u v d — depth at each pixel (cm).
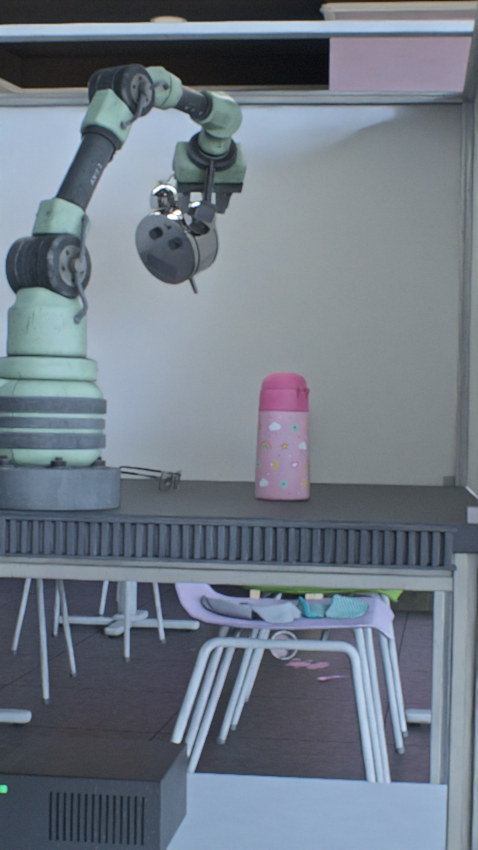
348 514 168.4
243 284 259.5
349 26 216.6
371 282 256.9
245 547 155.7
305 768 360.7
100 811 203.7
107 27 220.8
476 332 229.4
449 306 255.4
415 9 657.9
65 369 166.3
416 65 676.5
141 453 261.6
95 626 603.3
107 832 203.6
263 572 159.5
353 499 202.9
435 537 153.4
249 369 259.4
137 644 556.9
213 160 201.7
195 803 235.0
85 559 162.7
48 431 164.9
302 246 258.3
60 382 166.2
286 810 231.8
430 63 675.6
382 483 256.8
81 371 167.7
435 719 250.6
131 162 261.7
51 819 204.5
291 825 223.1
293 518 159.2
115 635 570.0
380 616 307.2
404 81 677.3
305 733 401.9
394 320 256.5
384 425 256.7
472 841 157.0
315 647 282.7
